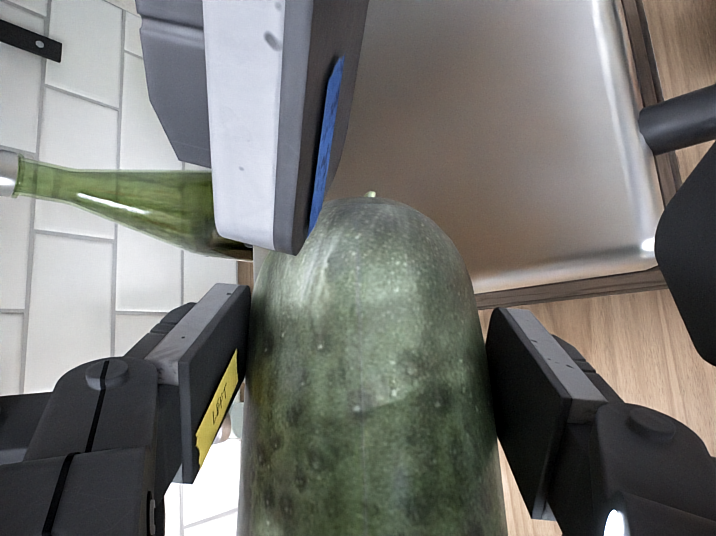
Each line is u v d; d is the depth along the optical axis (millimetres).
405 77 252
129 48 533
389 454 73
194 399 70
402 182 247
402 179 247
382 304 81
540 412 71
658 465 51
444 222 227
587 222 183
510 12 214
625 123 178
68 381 58
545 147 197
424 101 242
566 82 193
